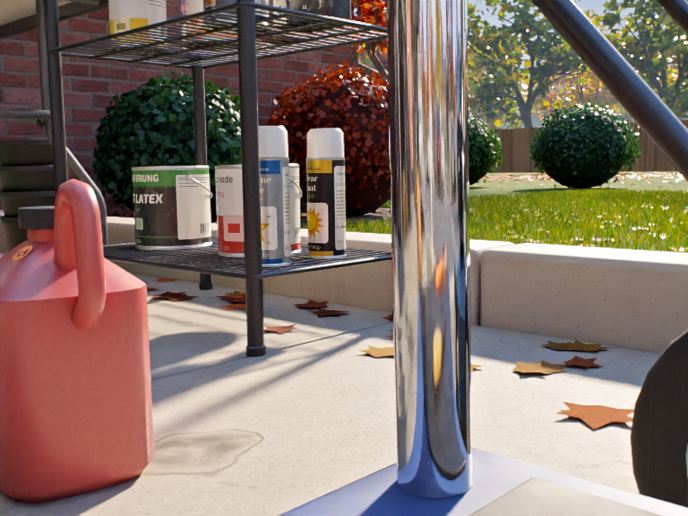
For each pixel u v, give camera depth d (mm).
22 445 613
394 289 242
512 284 1263
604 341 1162
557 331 1214
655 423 458
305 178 4236
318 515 230
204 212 1501
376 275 1466
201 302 1576
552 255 1215
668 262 1096
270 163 1166
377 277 1465
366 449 739
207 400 904
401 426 245
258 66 4767
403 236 236
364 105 4173
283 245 1190
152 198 1455
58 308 612
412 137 230
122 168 3353
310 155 1273
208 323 1358
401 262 238
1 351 607
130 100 3371
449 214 232
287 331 1282
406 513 230
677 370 446
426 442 239
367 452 731
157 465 706
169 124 3381
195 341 1217
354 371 1023
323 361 1079
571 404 851
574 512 223
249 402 894
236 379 993
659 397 454
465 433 242
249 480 669
